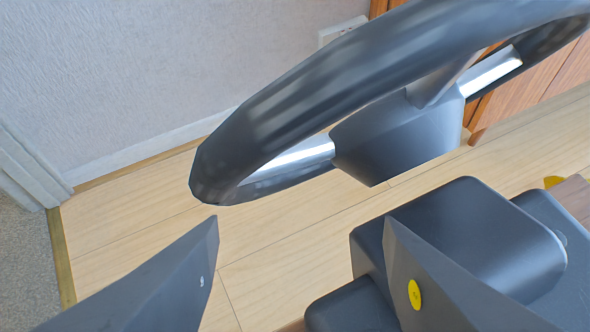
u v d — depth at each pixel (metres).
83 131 1.014
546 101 1.251
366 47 0.136
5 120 0.871
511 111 0.944
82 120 0.988
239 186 0.257
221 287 0.964
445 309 0.083
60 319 0.075
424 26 0.133
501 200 0.258
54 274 0.996
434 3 0.134
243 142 0.161
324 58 0.141
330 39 1.123
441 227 0.250
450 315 0.081
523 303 0.238
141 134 1.108
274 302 0.940
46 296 0.966
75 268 1.003
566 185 0.375
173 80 1.022
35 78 0.857
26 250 1.034
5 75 0.824
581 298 0.246
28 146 0.944
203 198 0.223
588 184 0.375
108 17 0.831
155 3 0.853
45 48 0.820
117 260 1.011
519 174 1.109
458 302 0.080
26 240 1.050
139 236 1.045
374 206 1.070
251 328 0.909
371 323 0.242
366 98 0.144
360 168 0.239
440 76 0.187
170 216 1.074
